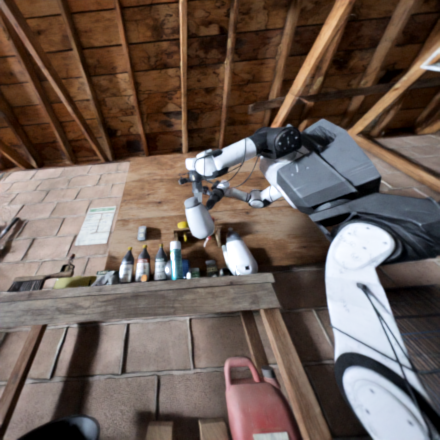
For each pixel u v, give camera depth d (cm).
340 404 63.3
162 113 190.0
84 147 210.2
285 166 56.0
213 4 141.3
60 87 125.7
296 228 111.6
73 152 213.5
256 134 54.9
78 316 55.3
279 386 53.0
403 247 33.7
